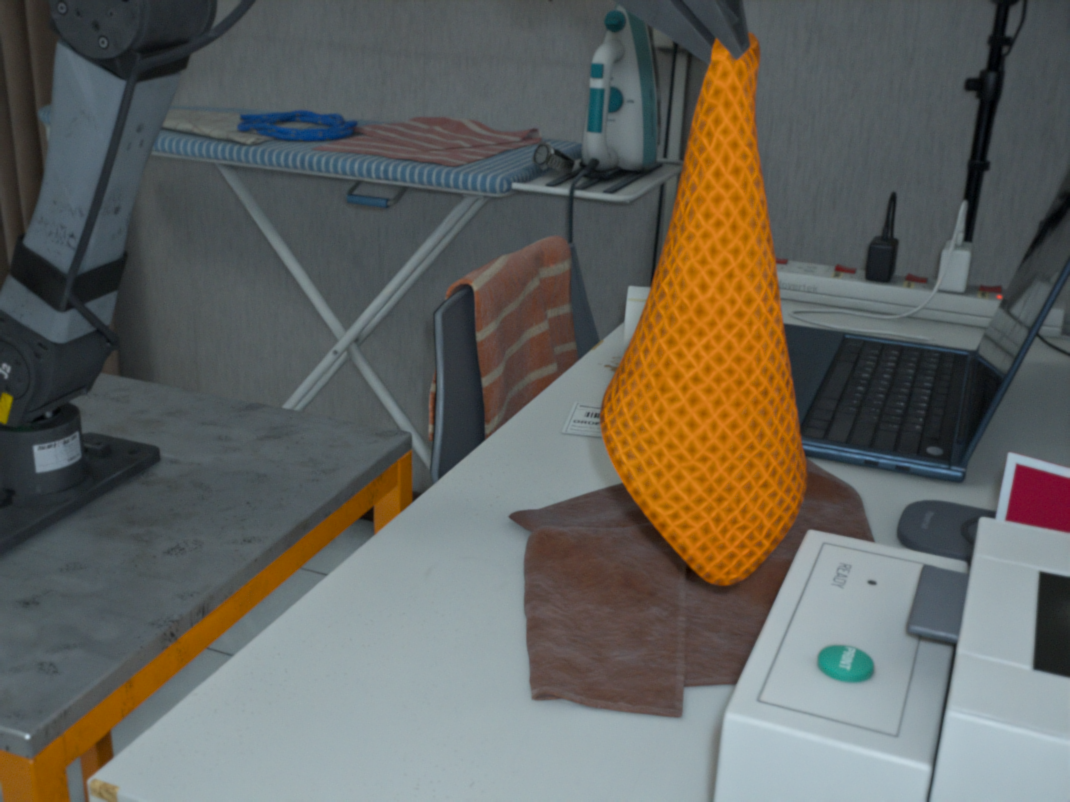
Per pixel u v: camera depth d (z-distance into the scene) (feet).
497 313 4.320
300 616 2.578
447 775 2.121
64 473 2.925
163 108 2.579
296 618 2.570
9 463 2.873
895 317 4.623
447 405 4.070
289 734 2.211
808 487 3.174
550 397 3.789
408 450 3.459
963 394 3.777
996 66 5.250
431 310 7.642
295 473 3.188
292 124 6.782
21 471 2.877
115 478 3.071
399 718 2.265
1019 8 5.856
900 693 1.698
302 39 7.372
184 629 2.559
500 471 3.277
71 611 2.538
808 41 6.271
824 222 6.538
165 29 2.420
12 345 2.721
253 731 2.215
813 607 1.903
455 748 2.190
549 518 2.961
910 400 3.737
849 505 3.136
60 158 2.526
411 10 7.044
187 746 2.170
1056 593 2.008
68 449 2.918
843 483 3.220
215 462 3.234
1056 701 1.546
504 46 6.901
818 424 3.519
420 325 7.708
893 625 1.862
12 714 2.214
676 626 2.562
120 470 3.093
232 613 2.733
